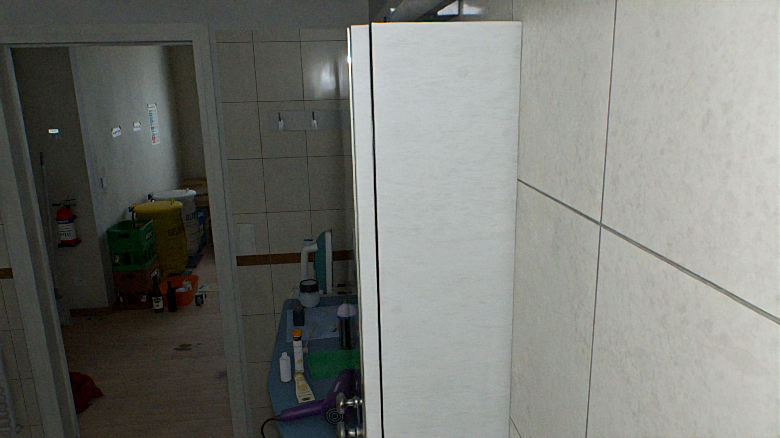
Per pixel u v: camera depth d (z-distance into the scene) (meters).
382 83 0.498
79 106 4.336
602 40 0.355
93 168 4.534
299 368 1.842
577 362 0.416
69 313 4.462
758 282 0.232
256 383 2.835
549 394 0.477
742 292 0.242
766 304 0.228
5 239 2.538
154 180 6.045
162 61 6.540
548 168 0.455
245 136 2.539
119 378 3.680
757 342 0.234
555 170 0.440
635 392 0.335
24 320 2.640
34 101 4.262
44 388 2.715
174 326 4.441
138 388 3.555
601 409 0.381
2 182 2.469
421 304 0.553
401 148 0.514
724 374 0.256
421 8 0.702
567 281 0.427
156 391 3.516
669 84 0.287
